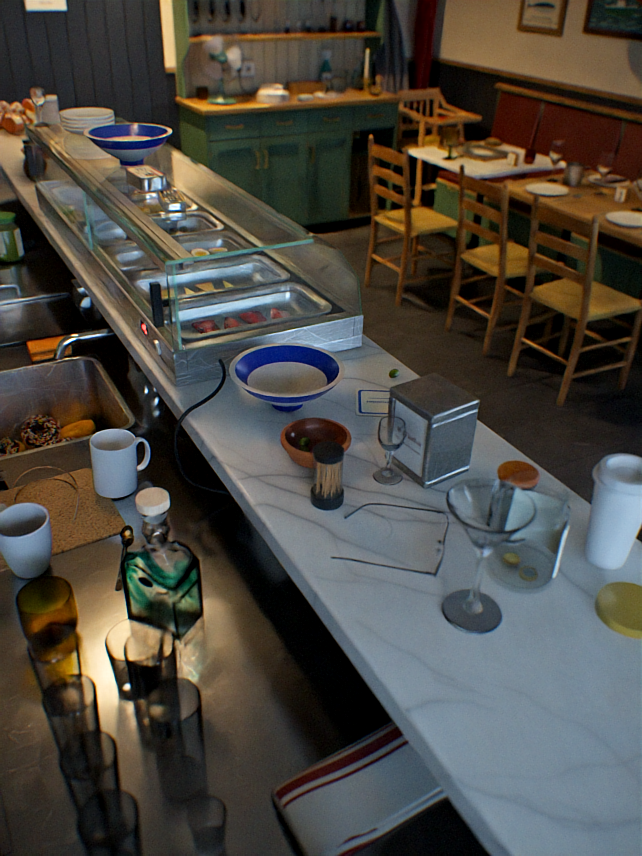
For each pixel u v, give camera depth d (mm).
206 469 1498
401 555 1001
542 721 790
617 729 784
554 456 3177
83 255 1815
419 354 3948
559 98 4759
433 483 1126
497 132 5311
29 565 1201
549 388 3671
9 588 1211
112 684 1060
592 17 4488
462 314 4393
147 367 1447
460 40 5536
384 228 5707
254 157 5016
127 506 1394
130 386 1770
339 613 912
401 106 5499
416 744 791
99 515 1365
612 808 711
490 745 765
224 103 4838
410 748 968
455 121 5233
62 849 866
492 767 744
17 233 2389
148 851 866
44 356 1853
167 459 1524
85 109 2062
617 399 3597
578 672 845
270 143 5023
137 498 1041
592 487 2999
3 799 915
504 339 4123
